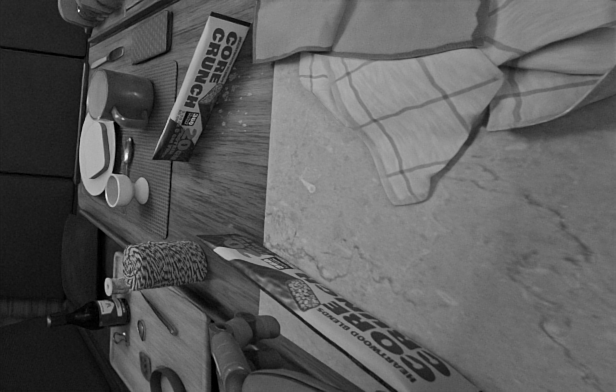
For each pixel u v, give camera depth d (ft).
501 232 0.604
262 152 1.106
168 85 1.632
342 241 0.846
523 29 0.574
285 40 0.981
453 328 0.649
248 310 1.100
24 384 3.670
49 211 5.285
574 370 0.522
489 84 0.610
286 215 0.993
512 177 0.598
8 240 5.169
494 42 0.603
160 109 1.679
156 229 1.616
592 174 0.524
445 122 0.669
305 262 0.928
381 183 0.781
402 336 0.688
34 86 5.306
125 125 1.555
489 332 0.606
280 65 1.062
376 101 0.757
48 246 5.268
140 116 1.711
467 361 0.627
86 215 2.369
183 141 1.362
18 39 5.324
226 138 1.260
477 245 0.630
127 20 2.037
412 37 0.700
